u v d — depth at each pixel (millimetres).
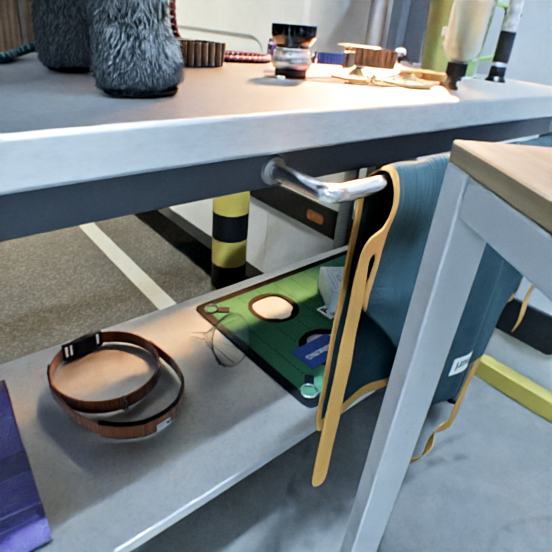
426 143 571
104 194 324
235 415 722
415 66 974
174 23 653
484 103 576
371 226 462
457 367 692
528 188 236
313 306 1010
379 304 473
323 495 934
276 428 706
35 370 767
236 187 401
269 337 900
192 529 847
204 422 704
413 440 430
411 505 928
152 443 661
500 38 788
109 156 290
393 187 403
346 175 1249
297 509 901
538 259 229
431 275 346
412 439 429
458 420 1147
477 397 1225
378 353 612
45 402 709
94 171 288
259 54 772
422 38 1043
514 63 1100
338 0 1449
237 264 1456
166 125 307
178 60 374
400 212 421
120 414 703
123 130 289
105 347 836
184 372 797
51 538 517
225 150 347
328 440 533
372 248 415
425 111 498
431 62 854
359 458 1022
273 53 633
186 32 2153
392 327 507
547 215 221
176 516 574
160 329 897
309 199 1774
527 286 1211
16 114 291
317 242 1817
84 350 810
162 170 346
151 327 900
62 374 765
